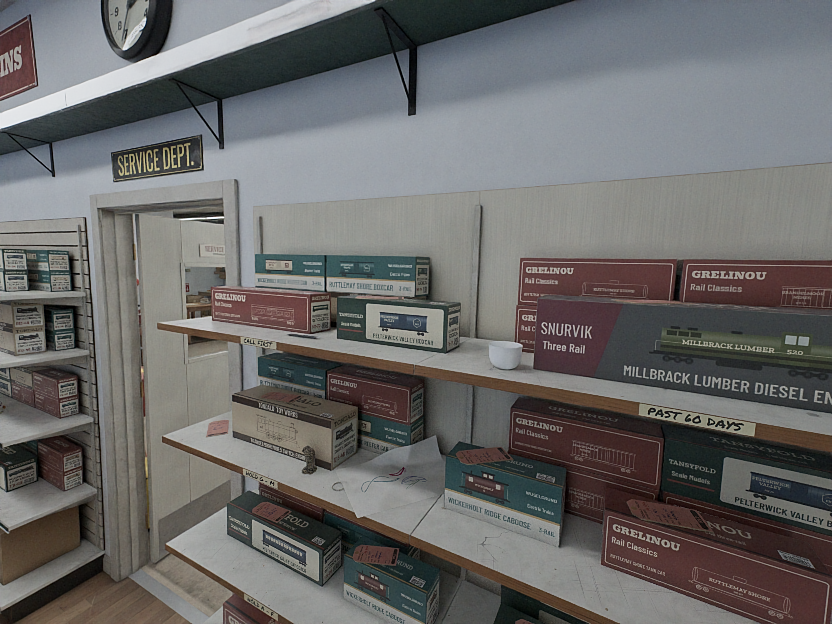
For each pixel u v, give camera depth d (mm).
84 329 2087
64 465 2132
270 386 1253
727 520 692
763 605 613
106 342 2009
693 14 784
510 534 789
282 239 1358
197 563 1150
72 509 2206
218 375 2547
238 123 1433
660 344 631
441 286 1079
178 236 2245
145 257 2091
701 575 647
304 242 1311
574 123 899
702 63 782
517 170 968
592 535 795
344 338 963
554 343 708
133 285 2092
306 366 1213
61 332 2075
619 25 843
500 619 873
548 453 871
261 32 1309
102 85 1841
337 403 1115
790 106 728
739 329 584
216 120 1489
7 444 1839
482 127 1001
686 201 800
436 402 1118
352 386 1126
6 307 1943
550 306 706
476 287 1018
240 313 1147
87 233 2036
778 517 694
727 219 772
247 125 1412
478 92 999
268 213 1380
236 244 1473
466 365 745
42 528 2101
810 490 671
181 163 1608
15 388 2350
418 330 865
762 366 575
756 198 749
